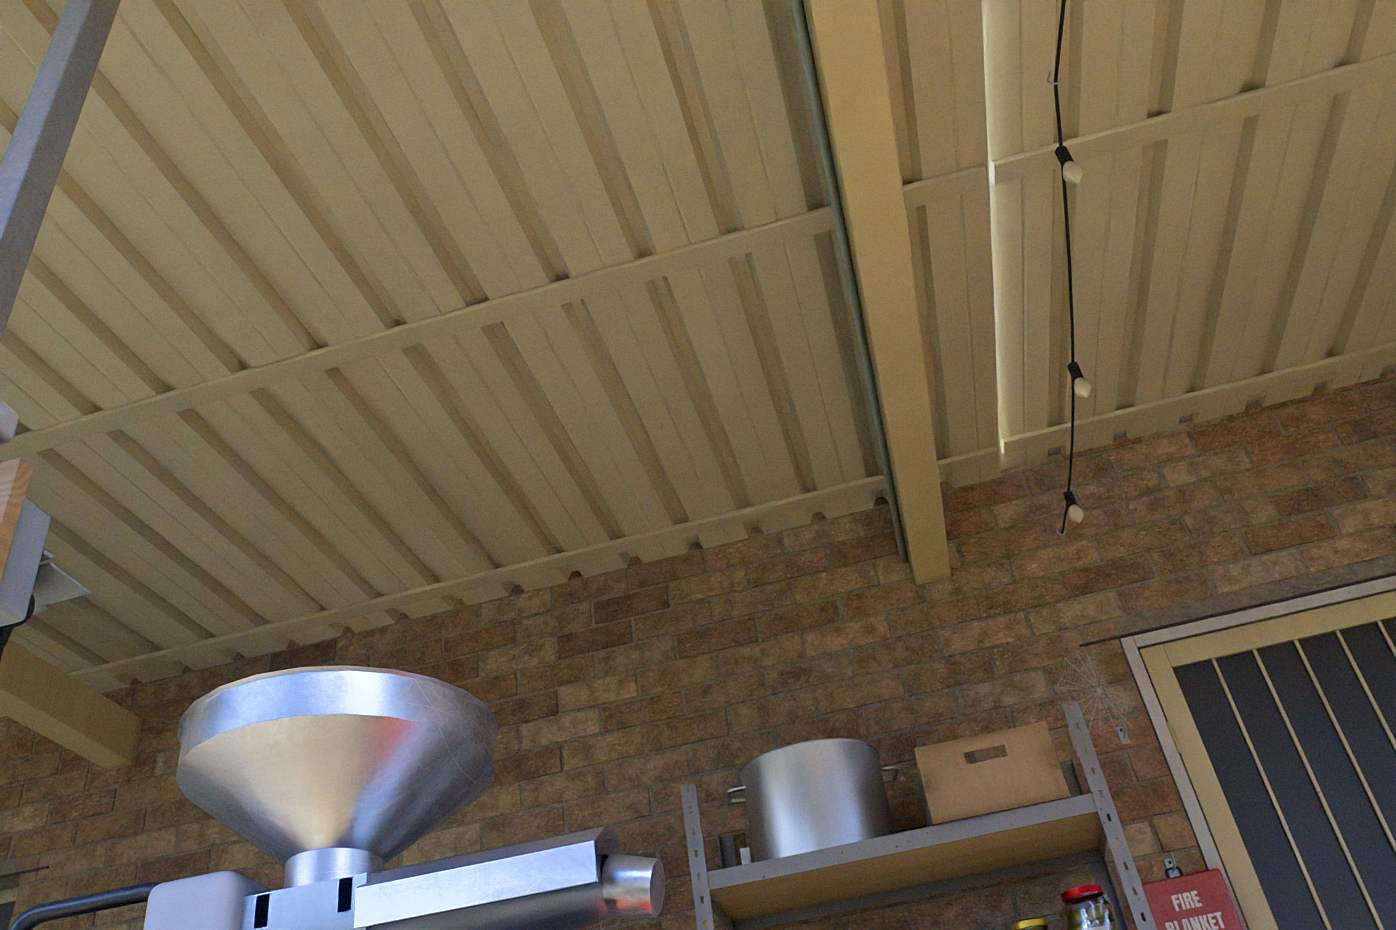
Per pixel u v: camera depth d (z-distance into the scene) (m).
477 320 2.448
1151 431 3.193
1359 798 2.541
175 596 3.222
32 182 1.112
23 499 0.910
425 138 2.068
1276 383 3.051
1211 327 2.861
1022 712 2.845
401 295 2.380
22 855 3.358
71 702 3.234
